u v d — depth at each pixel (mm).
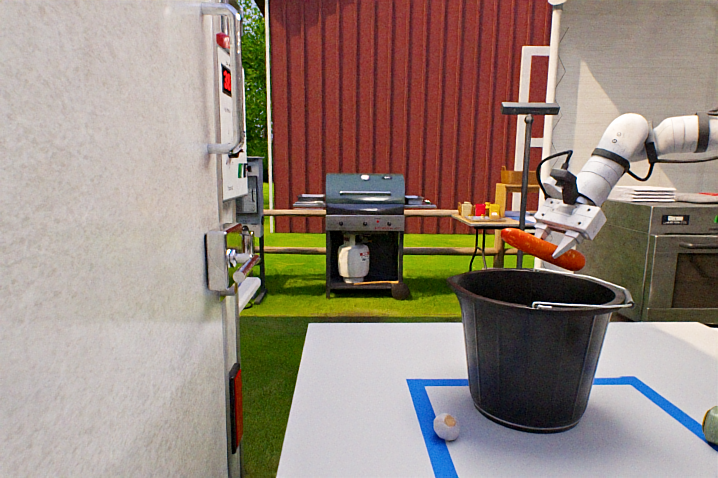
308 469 809
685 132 911
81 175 460
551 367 874
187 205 763
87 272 472
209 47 879
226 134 1143
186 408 764
